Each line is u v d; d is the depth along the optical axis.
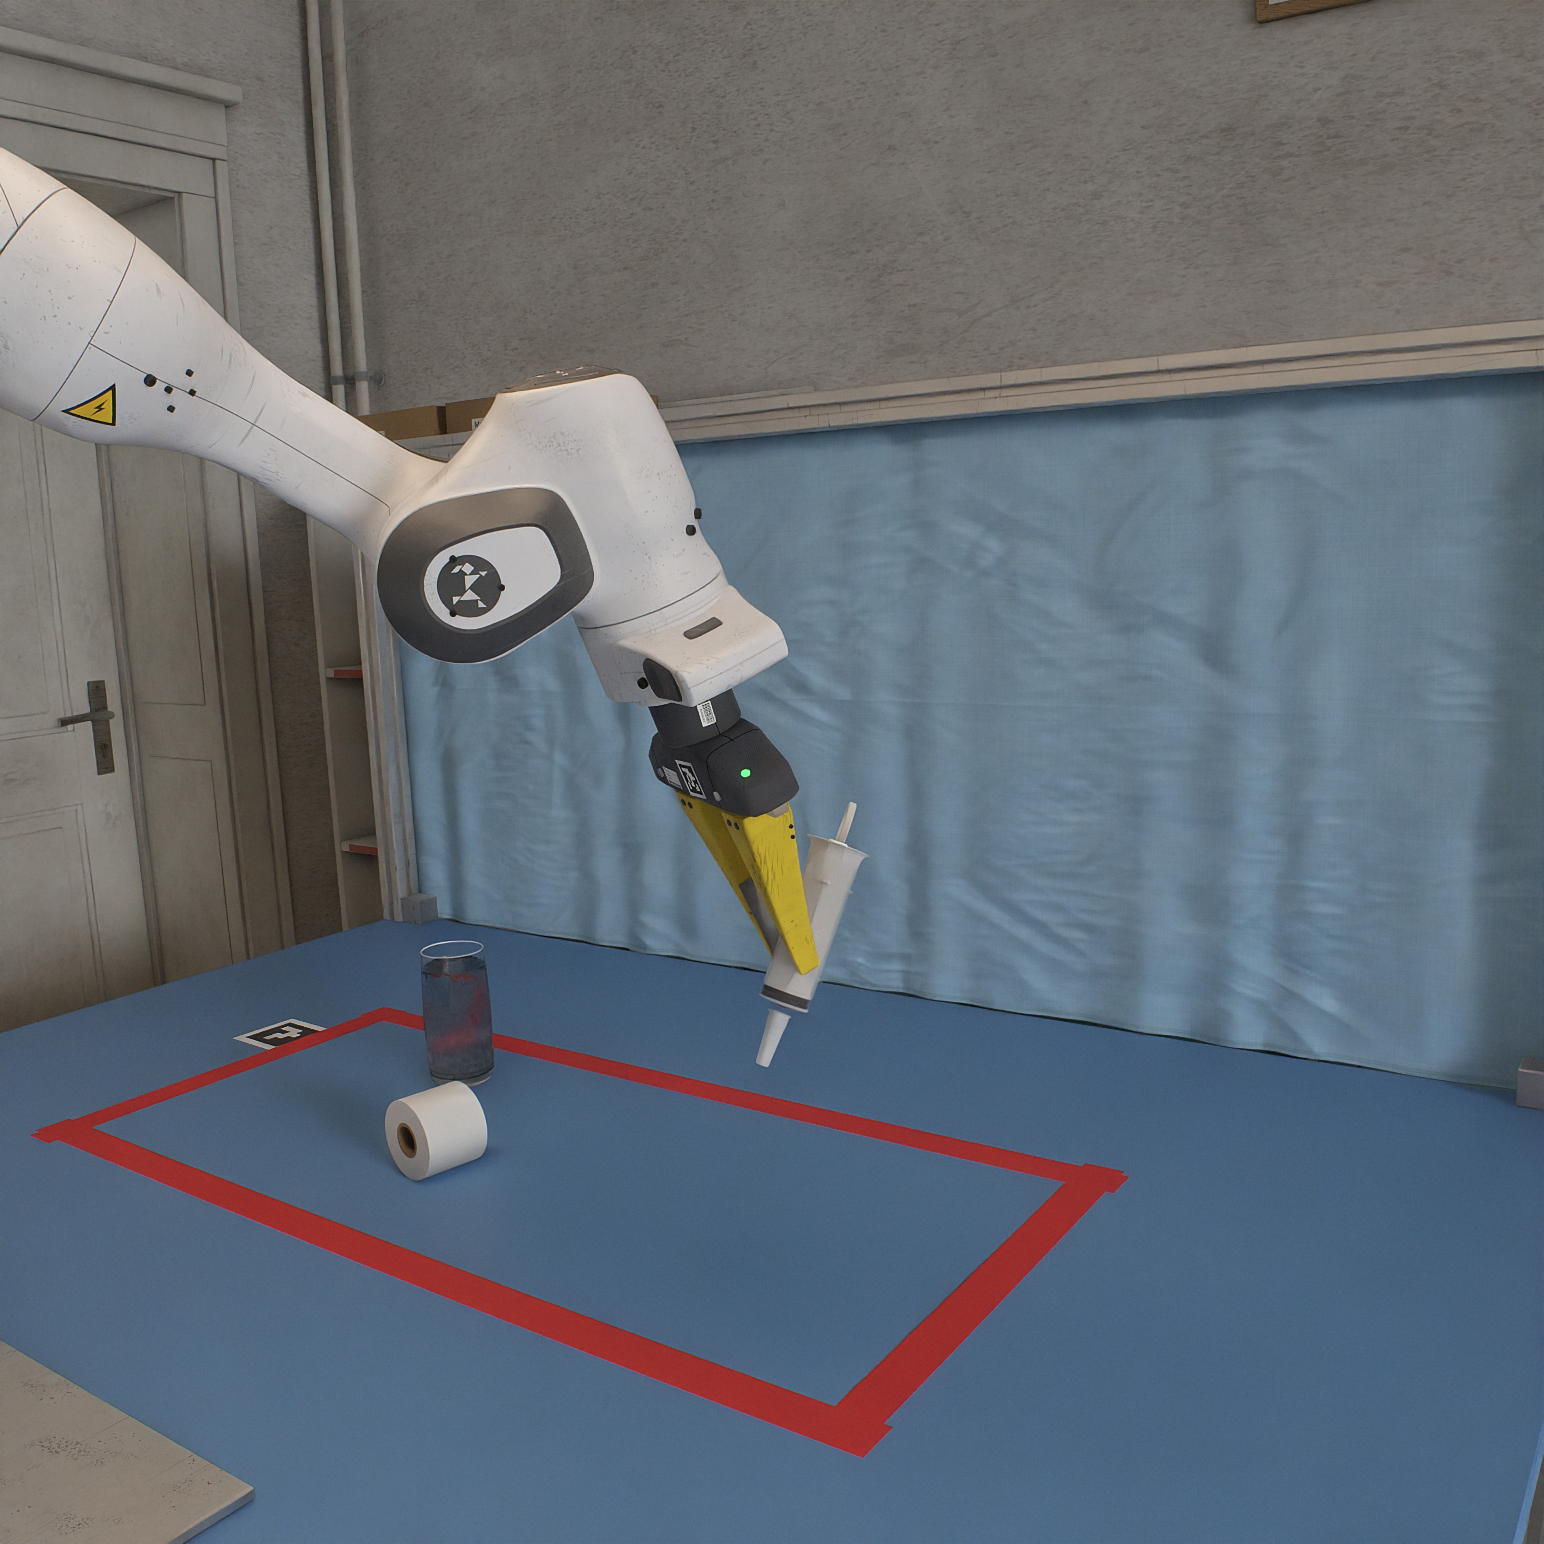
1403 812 1.316
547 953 1.892
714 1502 0.778
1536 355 1.155
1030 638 1.503
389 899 2.097
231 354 0.745
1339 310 1.972
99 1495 0.782
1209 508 1.377
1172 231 2.085
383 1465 0.820
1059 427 1.449
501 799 1.992
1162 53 2.050
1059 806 1.517
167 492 2.953
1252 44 1.977
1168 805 1.447
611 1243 1.085
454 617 0.729
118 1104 1.401
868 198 2.357
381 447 0.819
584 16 2.625
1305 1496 0.758
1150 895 1.471
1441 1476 0.767
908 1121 1.294
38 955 3.039
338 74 2.929
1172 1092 1.333
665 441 0.757
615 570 0.755
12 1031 1.640
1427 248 1.895
